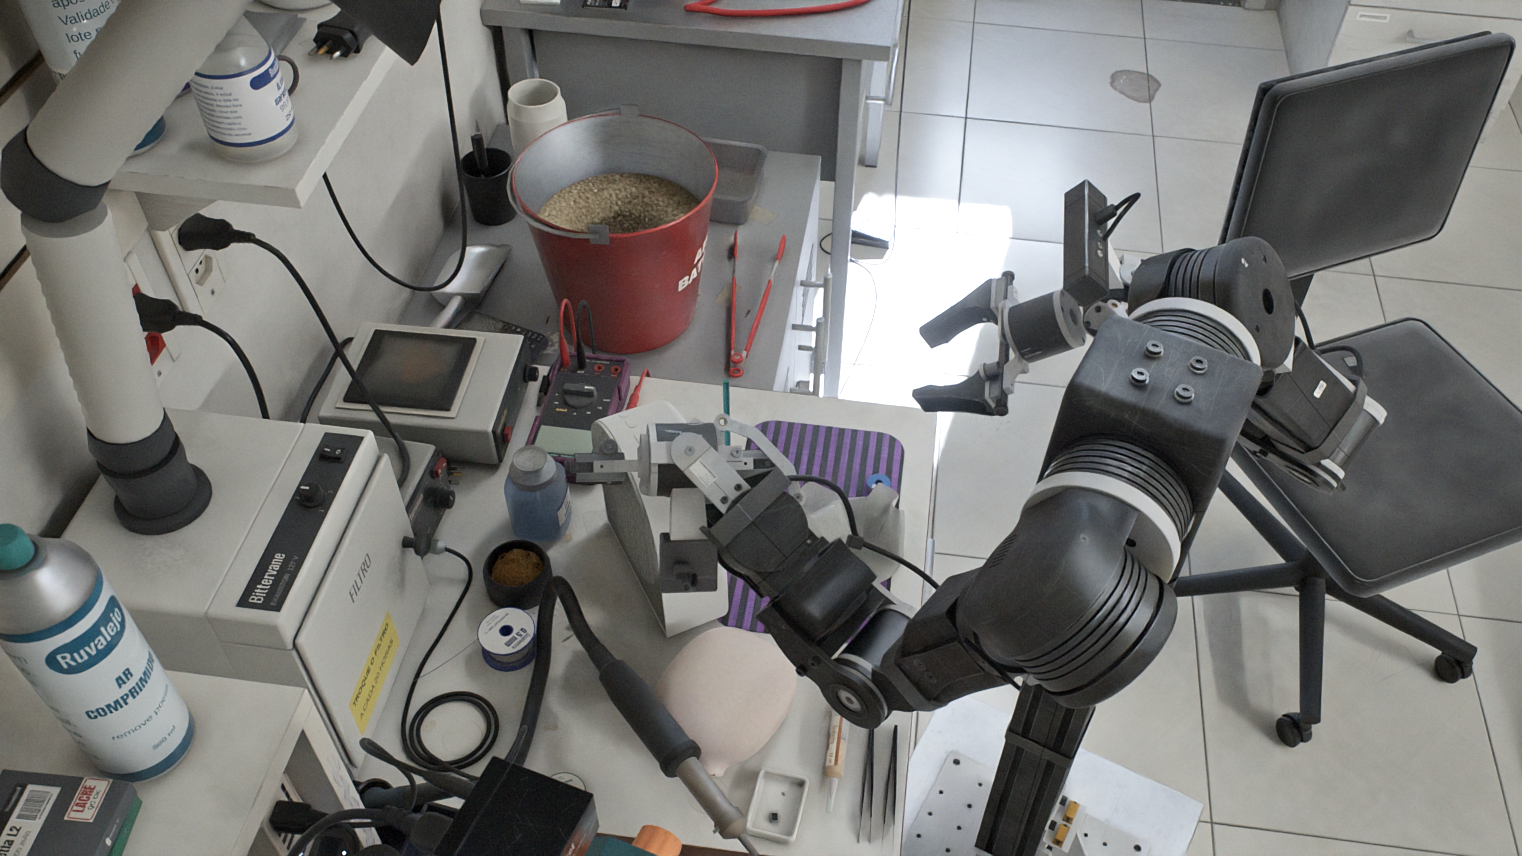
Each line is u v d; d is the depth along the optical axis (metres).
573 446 1.387
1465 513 1.794
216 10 0.733
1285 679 2.149
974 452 2.467
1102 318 1.137
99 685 0.690
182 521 1.018
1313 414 1.052
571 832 0.689
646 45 1.942
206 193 0.935
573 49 1.964
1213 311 0.920
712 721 1.146
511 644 1.228
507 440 1.400
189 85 0.992
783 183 1.927
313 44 1.047
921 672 0.902
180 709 0.762
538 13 1.868
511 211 1.843
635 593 1.307
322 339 1.493
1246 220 1.773
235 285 1.286
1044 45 3.437
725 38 1.858
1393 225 1.882
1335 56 3.049
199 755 0.776
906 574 1.332
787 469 0.983
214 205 1.230
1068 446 0.862
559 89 1.849
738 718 1.149
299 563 1.001
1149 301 0.957
